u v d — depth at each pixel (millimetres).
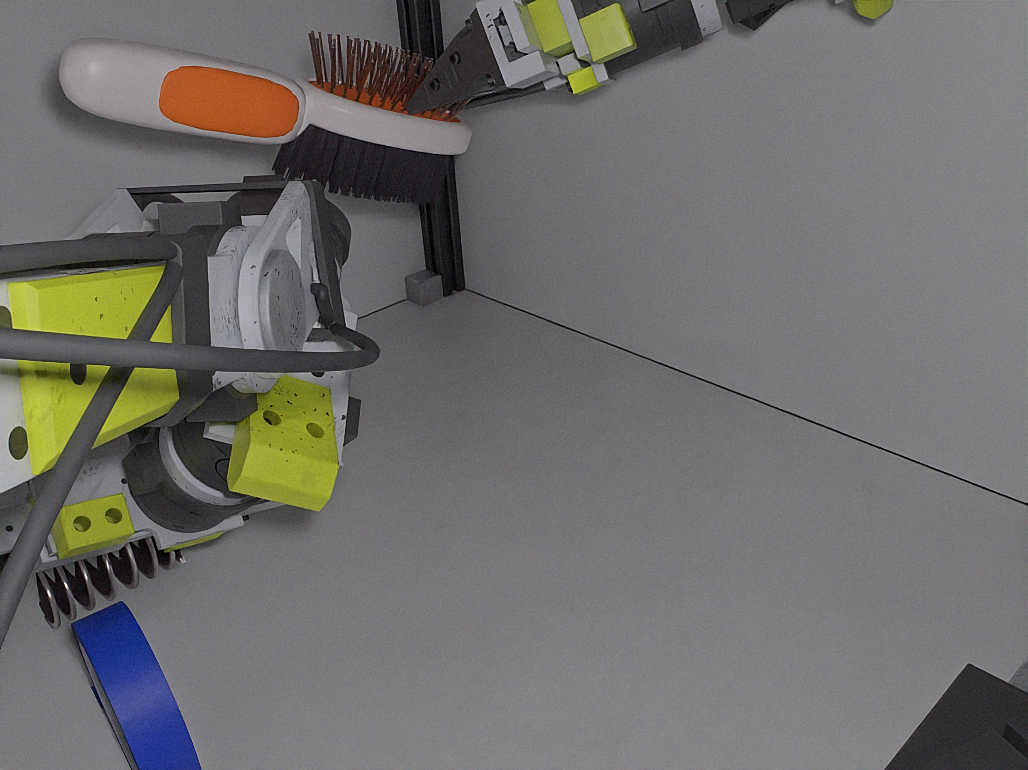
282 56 799
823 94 617
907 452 673
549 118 812
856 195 627
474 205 934
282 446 346
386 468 702
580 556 599
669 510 637
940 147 574
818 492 645
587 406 766
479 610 560
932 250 602
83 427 187
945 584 557
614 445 712
